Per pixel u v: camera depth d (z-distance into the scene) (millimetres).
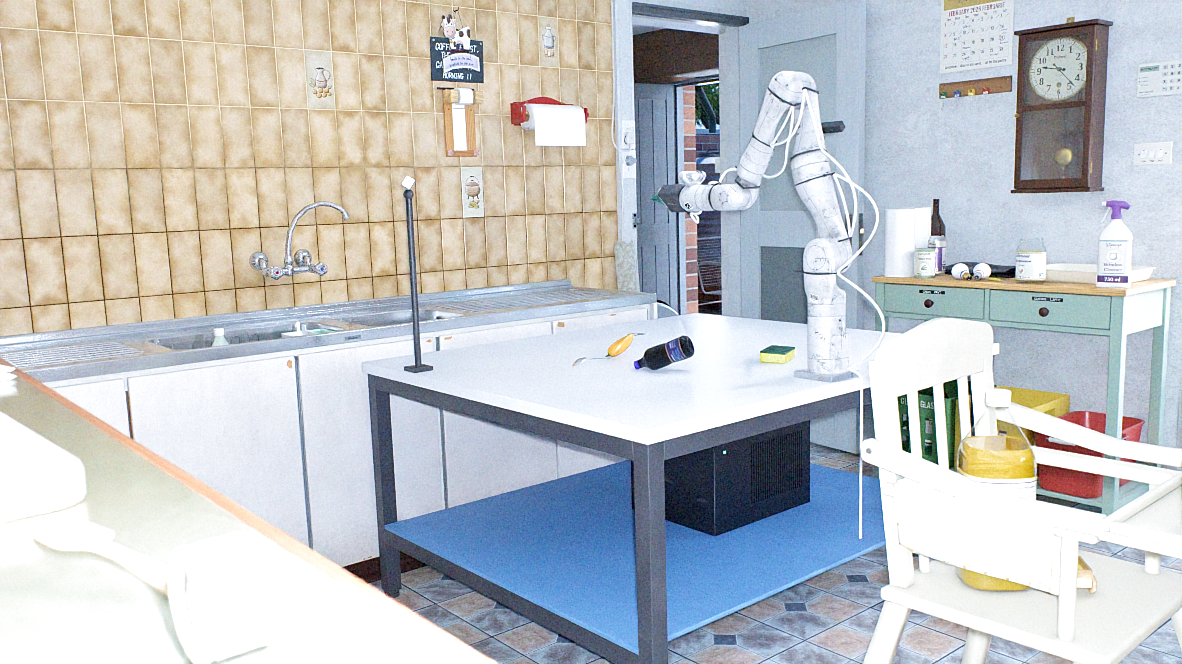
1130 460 3401
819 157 2356
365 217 3493
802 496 2957
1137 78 3342
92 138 2903
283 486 2820
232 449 2714
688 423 2012
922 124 4008
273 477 2798
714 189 2582
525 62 3874
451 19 3616
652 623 2011
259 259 3232
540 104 3836
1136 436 3397
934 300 3608
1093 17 3451
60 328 2895
